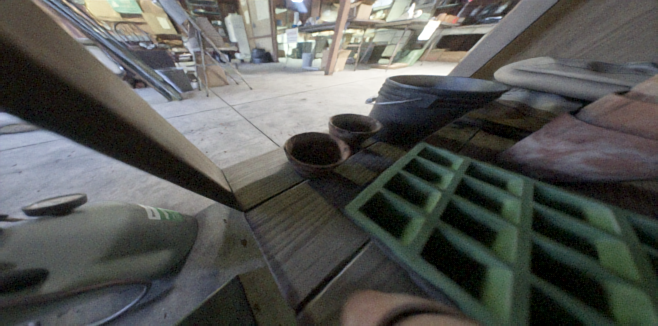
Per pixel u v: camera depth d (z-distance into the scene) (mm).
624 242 103
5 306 111
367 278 149
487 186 145
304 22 6010
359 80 1736
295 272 155
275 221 200
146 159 115
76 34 3585
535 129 300
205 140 668
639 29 415
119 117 85
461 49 3235
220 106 1058
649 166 162
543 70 296
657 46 410
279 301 240
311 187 247
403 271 153
